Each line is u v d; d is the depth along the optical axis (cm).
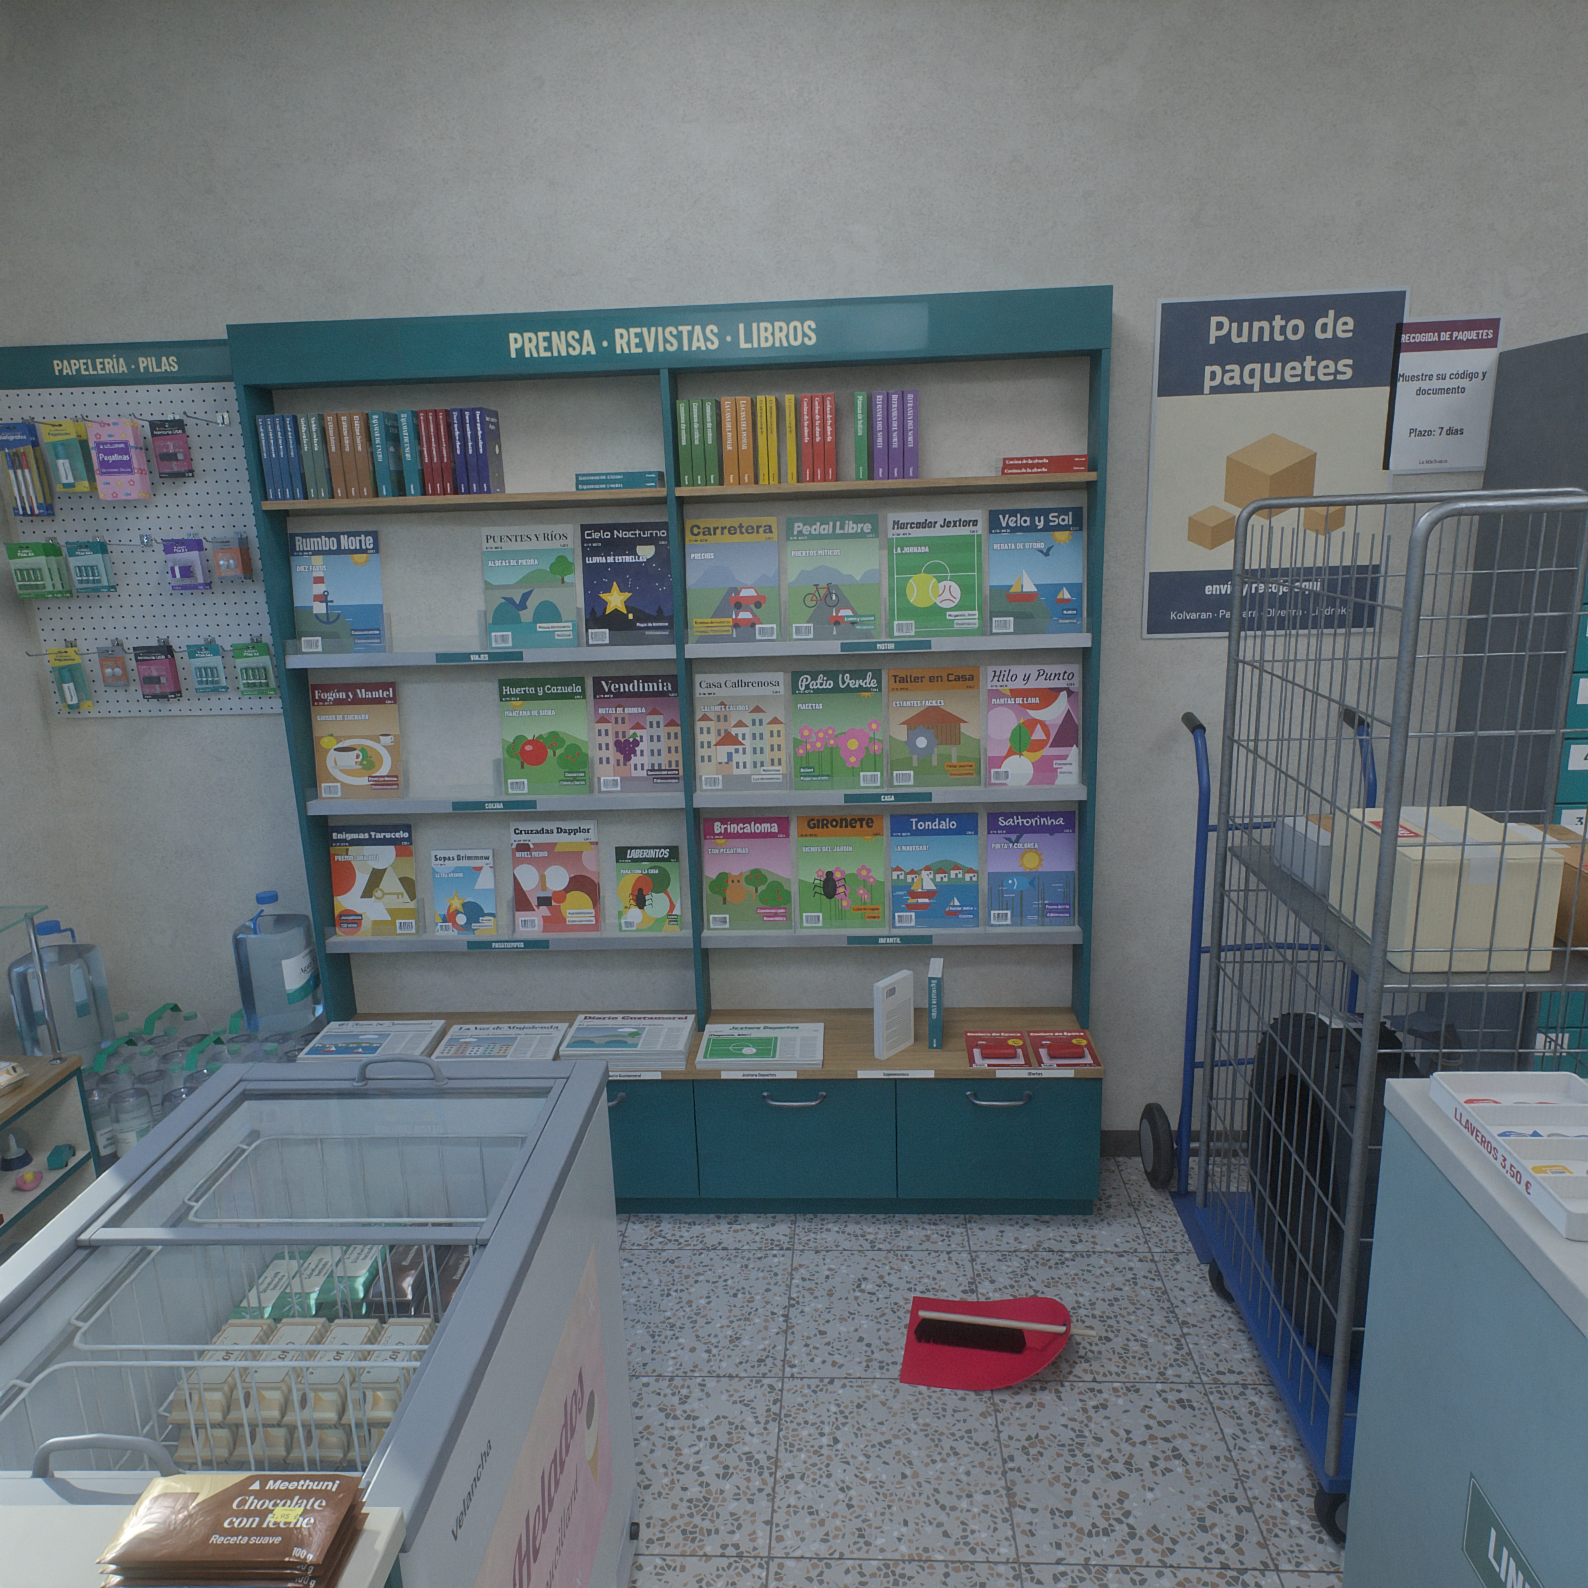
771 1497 204.6
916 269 254.3
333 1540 88.5
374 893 288.5
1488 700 257.7
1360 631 267.4
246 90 253.0
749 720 274.2
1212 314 252.7
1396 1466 156.7
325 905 287.0
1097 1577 187.9
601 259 257.3
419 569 271.2
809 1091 269.0
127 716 289.3
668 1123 273.0
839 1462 211.3
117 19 251.0
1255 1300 221.5
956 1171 272.0
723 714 274.3
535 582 268.7
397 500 258.4
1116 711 275.6
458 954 298.2
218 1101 169.9
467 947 284.5
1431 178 244.7
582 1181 159.5
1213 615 268.3
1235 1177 292.8
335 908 289.5
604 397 262.5
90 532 277.0
